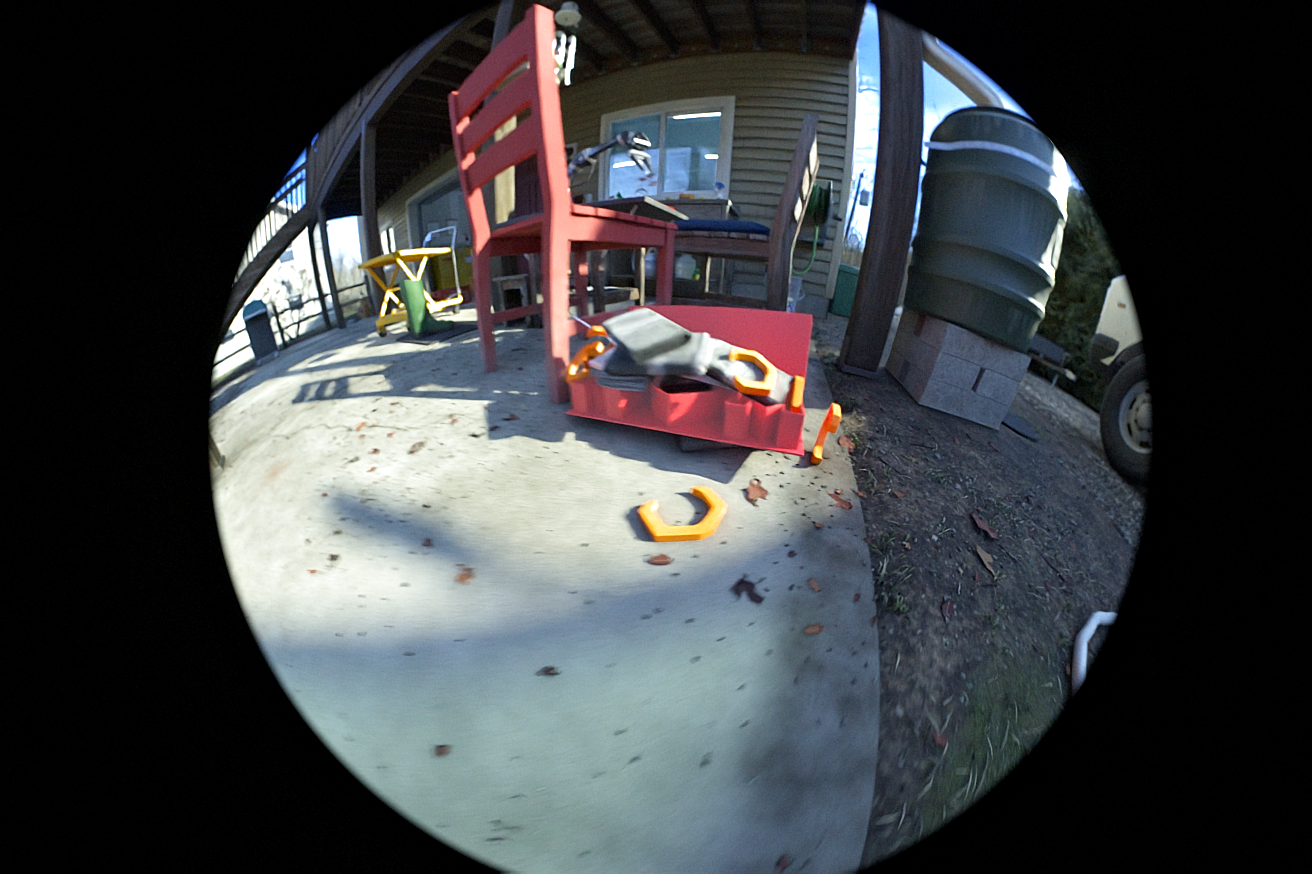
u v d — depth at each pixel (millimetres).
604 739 156
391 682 139
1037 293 424
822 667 210
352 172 1660
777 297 866
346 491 324
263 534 180
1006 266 445
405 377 784
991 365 633
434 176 2659
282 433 424
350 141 929
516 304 1469
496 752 126
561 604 261
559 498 392
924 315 848
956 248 550
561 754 139
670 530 344
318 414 537
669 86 1578
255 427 419
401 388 702
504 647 210
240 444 322
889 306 818
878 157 608
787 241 1061
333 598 178
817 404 717
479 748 124
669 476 451
